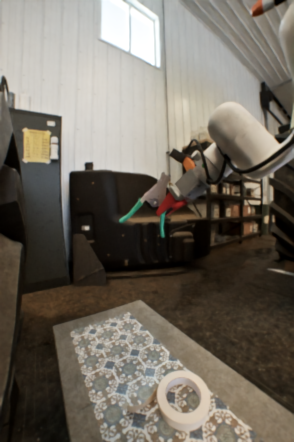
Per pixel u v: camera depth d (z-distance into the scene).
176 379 0.271
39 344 0.893
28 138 1.401
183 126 3.140
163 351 0.358
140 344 0.383
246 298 1.392
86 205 1.835
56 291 1.593
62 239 1.687
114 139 2.396
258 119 5.196
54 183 1.591
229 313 1.206
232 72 4.130
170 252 2.020
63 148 2.008
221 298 1.439
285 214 1.631
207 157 0.336
